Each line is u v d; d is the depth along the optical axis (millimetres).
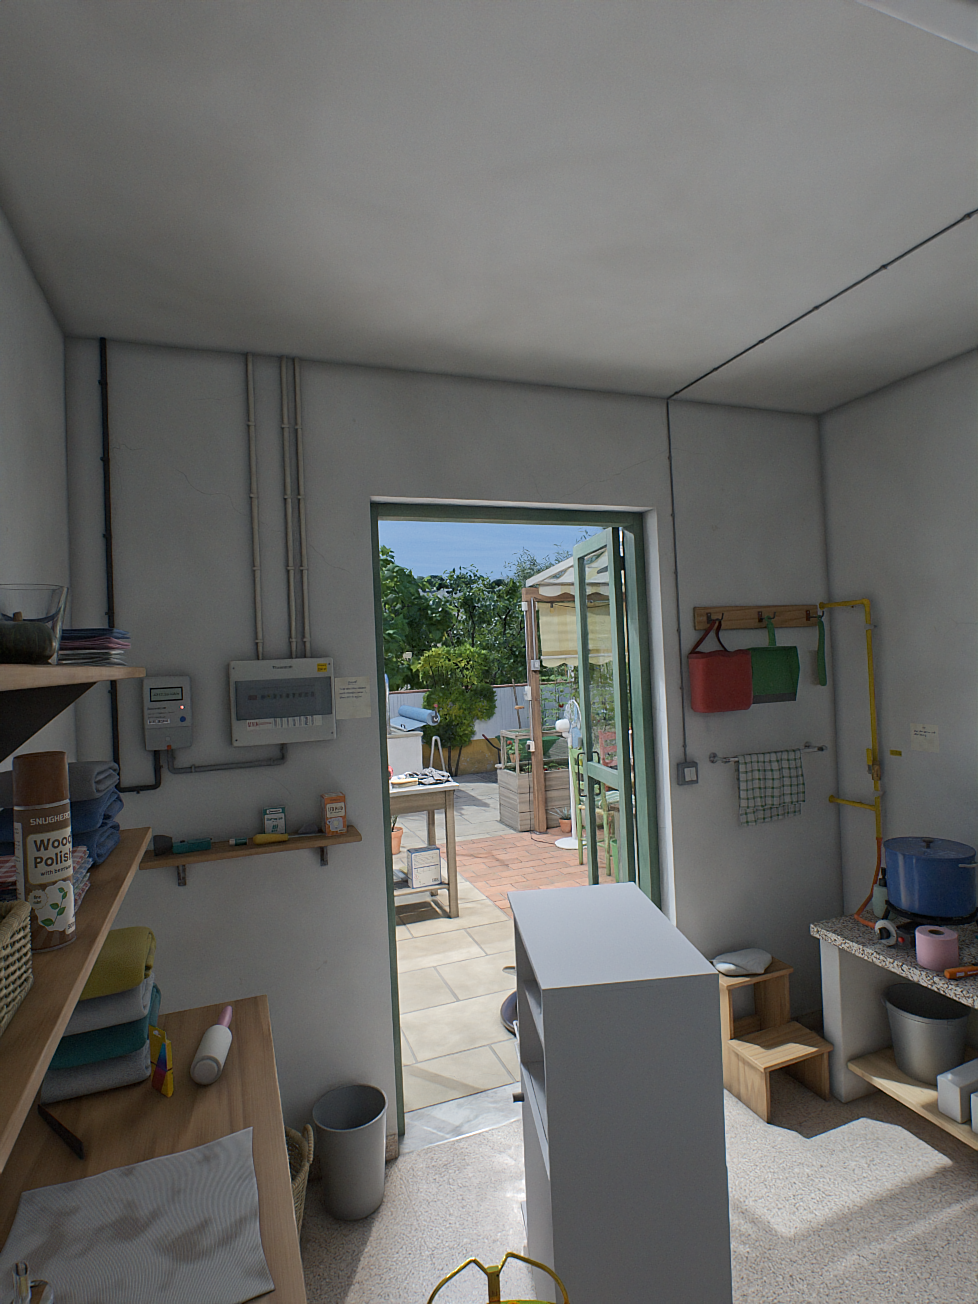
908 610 2552
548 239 1586
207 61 1067
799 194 1457
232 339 2000
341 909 2147
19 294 1488
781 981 2523
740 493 2746
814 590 2867
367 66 1093
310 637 2141
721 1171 1365
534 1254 1635
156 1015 1259
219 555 2055
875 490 2663
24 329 1522
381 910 2191
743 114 1227
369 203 1430
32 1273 785
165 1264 795
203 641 2031
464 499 2334
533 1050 1761
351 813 2168
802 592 2843
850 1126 2214
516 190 1411
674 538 2621
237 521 2075
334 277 1703
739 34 1061
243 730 2008
